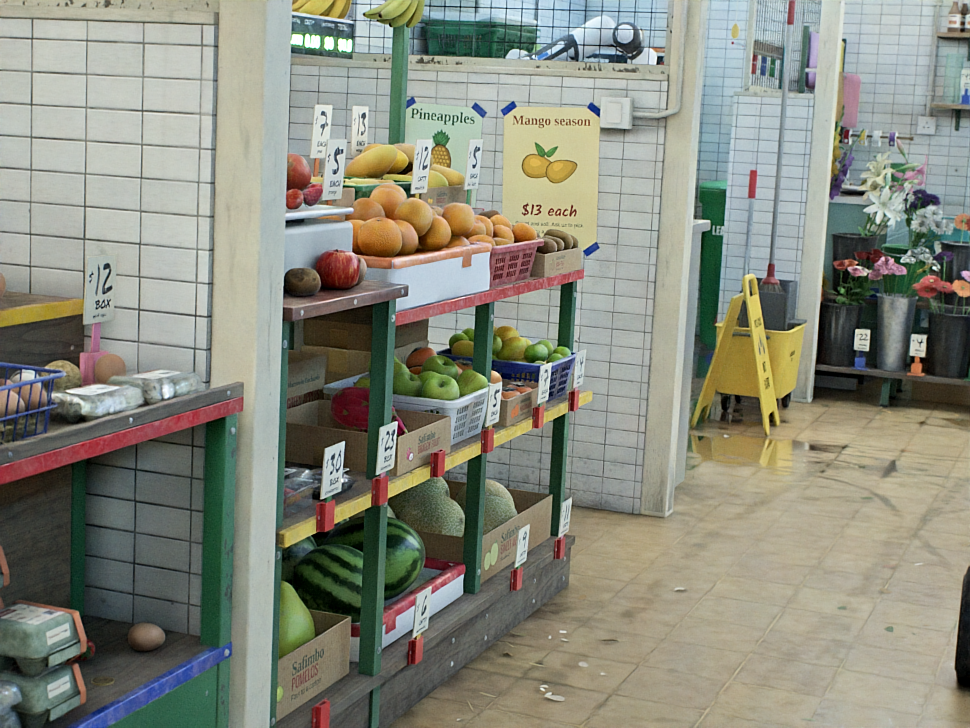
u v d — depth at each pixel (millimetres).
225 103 2408
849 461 5822
